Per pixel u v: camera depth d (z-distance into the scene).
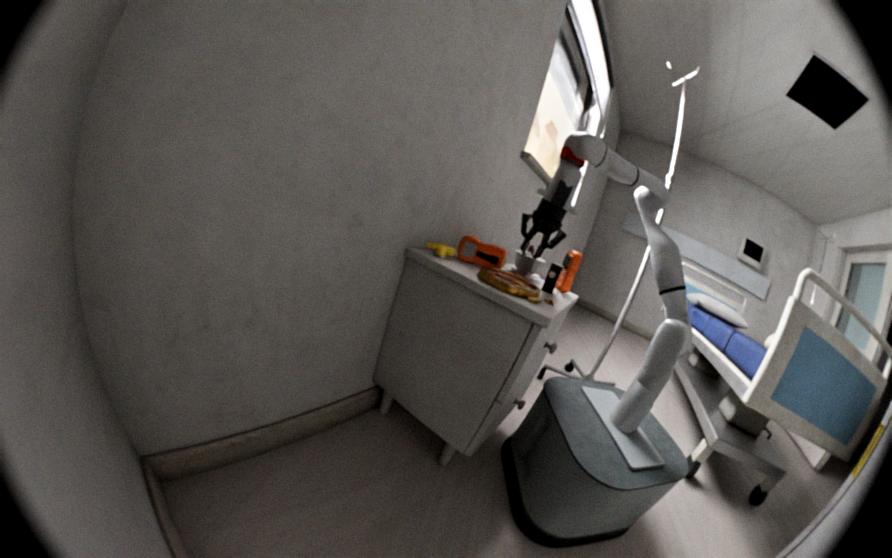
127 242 0.211
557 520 0.445
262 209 0.373
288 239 0.431
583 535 0.436
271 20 0.234
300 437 0.609
